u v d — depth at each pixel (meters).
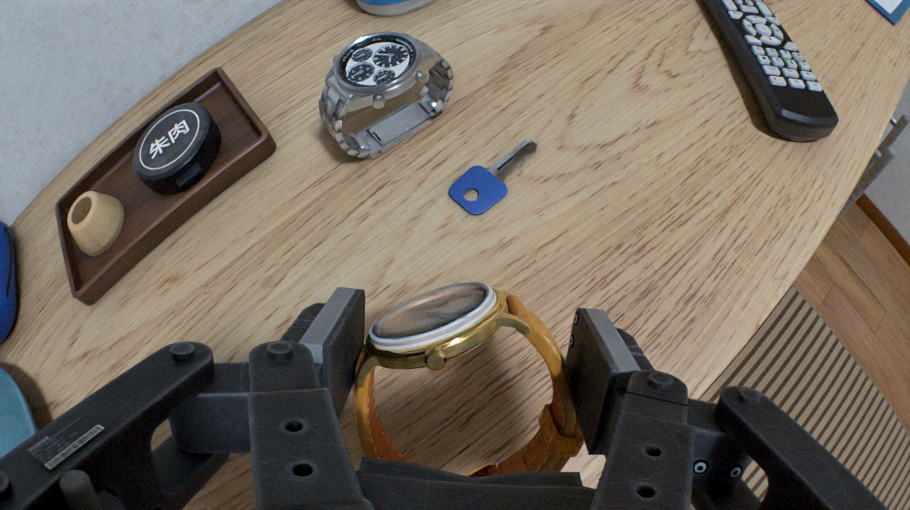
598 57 0.278
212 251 0.250
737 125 0.249
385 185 0.254
